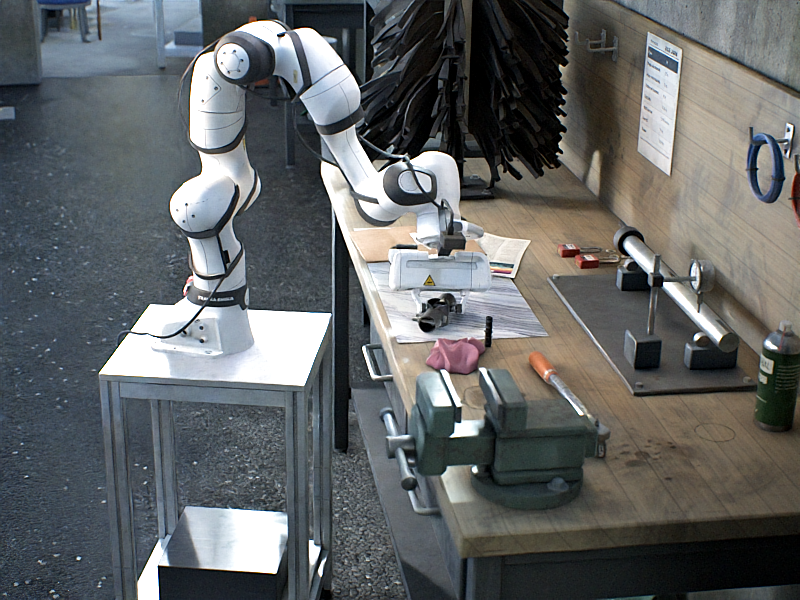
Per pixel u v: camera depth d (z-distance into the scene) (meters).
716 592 2.783
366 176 2.624
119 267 5.432
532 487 1.915
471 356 2.352
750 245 2.449
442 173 2.563
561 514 1.887
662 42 2.858
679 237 2.810
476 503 1.912
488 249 2.973
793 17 2.318
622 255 2.948
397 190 2.506
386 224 2.632
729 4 2.592
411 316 2.587
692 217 2.731
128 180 6.639
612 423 2.163
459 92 3.079
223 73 2.495
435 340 2.475
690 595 2.936
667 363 2.372
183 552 2.956
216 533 3.034
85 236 5.800
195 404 4.233
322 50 2.494
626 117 3.124
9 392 4.295
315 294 5.176
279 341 2.841
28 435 4.012
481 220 3.183
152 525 3.533
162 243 5.727
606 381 2.318
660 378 2.310
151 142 7.360
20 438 3.993
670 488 1.963
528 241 3.037
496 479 1.913
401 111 3.159
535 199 3.355
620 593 2.000
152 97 8.434
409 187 2.513
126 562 2.835
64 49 9.931
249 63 2.468
